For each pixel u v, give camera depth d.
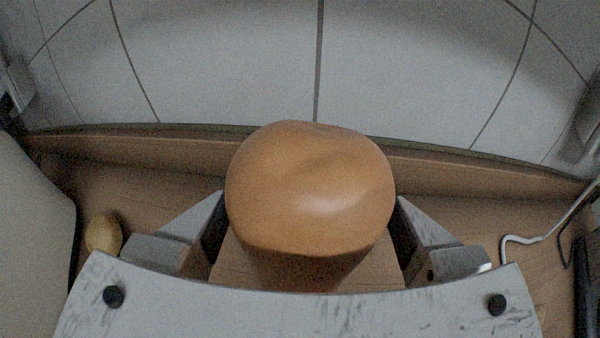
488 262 0.050
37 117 0.204
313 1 0.106
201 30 0.125
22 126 0.233
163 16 0.113
